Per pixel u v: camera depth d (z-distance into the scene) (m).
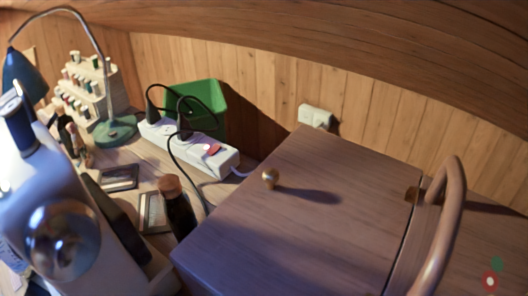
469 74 0.445
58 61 1.364
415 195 0.269
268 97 1.374
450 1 0.235
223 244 0.232
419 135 1.010
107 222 0.217
